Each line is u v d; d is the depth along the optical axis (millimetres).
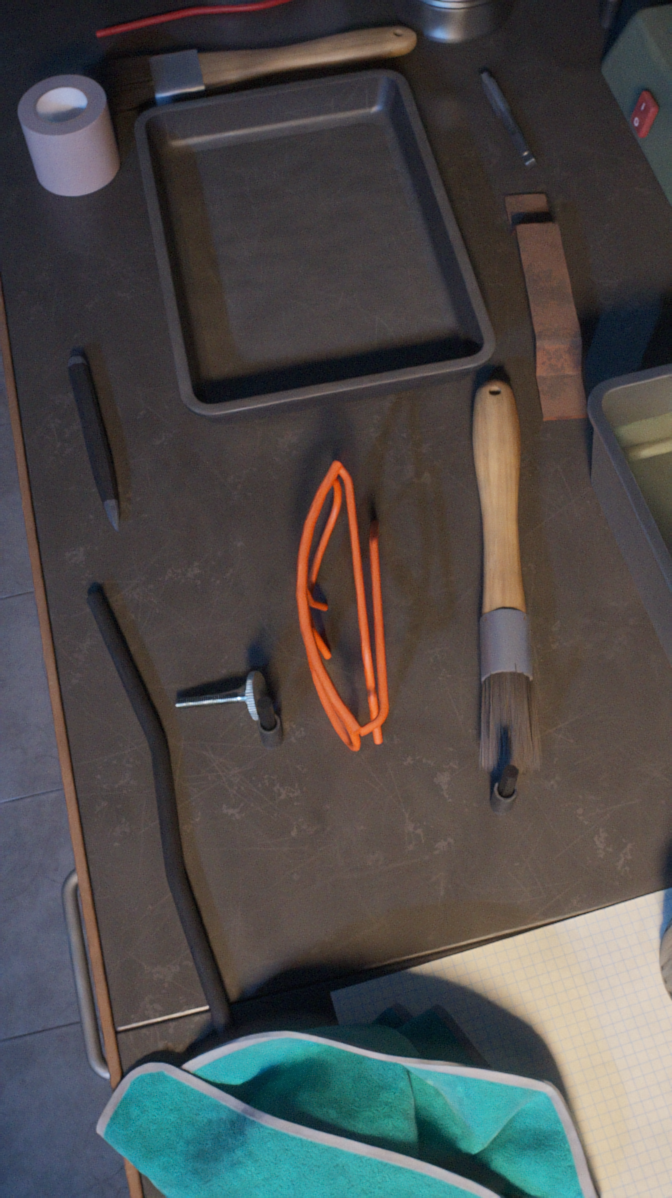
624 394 616
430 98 807
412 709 610
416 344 708
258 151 783
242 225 754
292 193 765
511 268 738
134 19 853
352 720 557
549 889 567
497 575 619
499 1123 500
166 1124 518
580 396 690
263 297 727
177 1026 543
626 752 597
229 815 588
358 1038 506
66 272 746
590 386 697
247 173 774
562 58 823
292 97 776
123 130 801
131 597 643
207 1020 544
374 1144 486
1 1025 1370
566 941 555
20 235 761
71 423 694
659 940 554
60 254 753
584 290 729
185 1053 538
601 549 648
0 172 787
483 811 585
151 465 680
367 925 562
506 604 609
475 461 658
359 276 733
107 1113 523
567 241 747
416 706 611
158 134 775
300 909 566
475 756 598
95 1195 1286
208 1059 525
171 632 633
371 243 744
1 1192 1289
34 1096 1334
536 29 837
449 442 682
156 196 733
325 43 814
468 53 827
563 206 760
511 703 583
